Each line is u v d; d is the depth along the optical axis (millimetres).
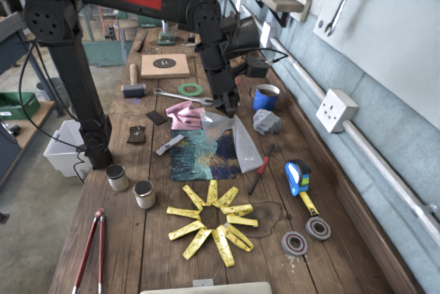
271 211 527
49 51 364
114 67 2991
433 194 355
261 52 1076
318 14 634
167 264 439
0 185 1405
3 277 1195
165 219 506
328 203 547
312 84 649
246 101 856
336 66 571
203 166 616
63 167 1557
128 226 491
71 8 352
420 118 371
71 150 1817
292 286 416
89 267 429
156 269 432
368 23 445
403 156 404
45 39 335
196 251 458
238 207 519
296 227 500
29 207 1498
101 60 2934
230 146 674
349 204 521
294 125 761
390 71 403
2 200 1528
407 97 374
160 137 698
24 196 1556
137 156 639
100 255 423
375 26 429
